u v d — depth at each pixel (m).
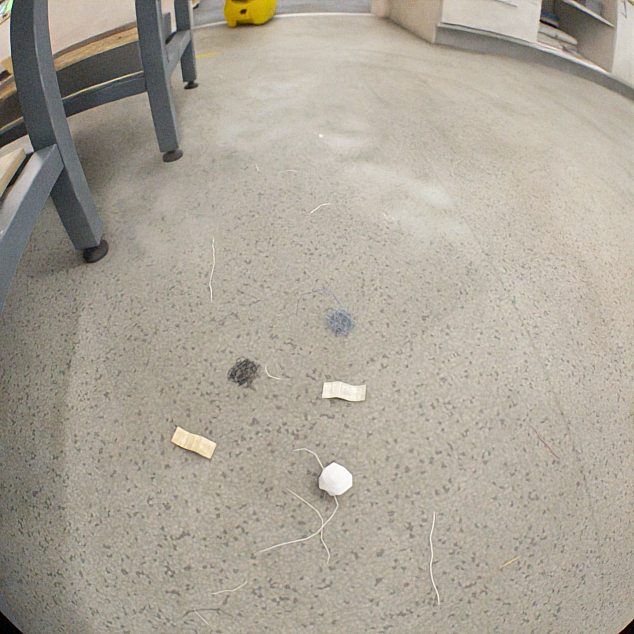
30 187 0.324
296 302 0.506
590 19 1.253
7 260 0.281
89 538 0.307
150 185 0.667
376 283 0.526
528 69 1.300
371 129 0.785
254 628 0.268
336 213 0.610
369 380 0.441
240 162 0.703
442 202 0.635
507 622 0.253
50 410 0.398
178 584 0.292
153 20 0.473
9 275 0.284
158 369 0.444
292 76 0.995
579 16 1.336
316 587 0.301
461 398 0.425
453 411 0.416
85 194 0.480
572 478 0.353
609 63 1.320
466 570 0.304
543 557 0.298
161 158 0.726
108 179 0.692
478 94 0.981
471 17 1.191
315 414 0.416
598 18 1.138
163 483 0.360
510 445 0.387
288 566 0.315
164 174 0.688
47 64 0.304
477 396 0.426
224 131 0.784
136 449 0.381
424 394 0.430
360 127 0.791
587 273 0.549
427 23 1.324
